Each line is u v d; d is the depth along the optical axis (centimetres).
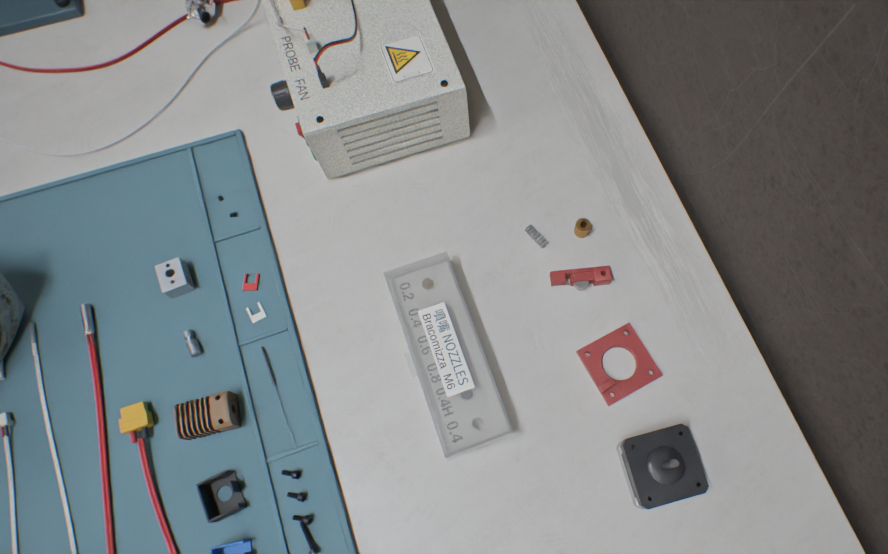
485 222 43.0
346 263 41.7
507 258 42.1
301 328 40.0
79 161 43.7
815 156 30.4
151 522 35.5
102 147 43.9
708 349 40.4
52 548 34.9
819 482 37.7
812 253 33.3
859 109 26.7
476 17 49.2
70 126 44.6
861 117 26.8
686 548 36.2
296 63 39.6
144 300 40.0
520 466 37.5
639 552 36.0
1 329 37.5
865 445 34.5
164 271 39.5
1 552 34.7
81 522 35.4
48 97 45.4
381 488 36.8
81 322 39.4
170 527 35.4
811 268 33.8
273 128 45.1
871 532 36.9
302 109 38.5
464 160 44.7
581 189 44.2
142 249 41.2
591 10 50.4
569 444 38.0
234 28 48.1
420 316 38.2
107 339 39.1
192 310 39.9
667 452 35.6
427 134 42.8
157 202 42.5
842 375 34.4
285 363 38.9
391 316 40.5
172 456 36.8
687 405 39.1
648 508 34.7
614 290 41.6
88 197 42.4
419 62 39.9
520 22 49.2
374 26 40.9
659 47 41.7
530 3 49.9
